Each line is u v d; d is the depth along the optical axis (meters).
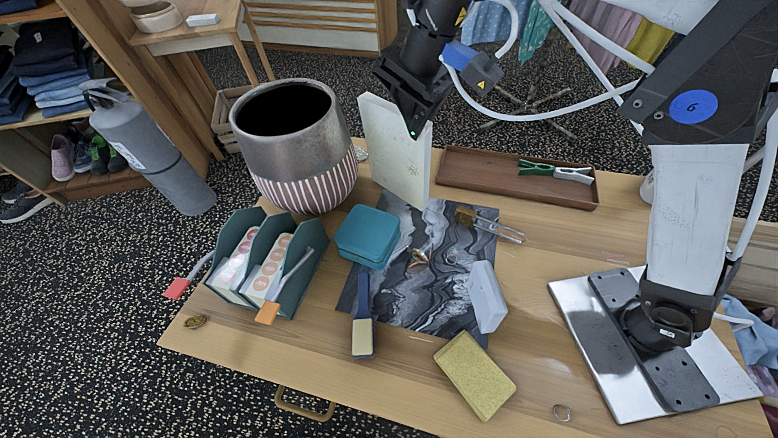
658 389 0.403
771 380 0.682
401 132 0.504
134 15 1.387
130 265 1.524
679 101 0.226
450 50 0.368
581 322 0.469
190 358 1.239
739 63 0.195
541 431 0.398
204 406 1.133
